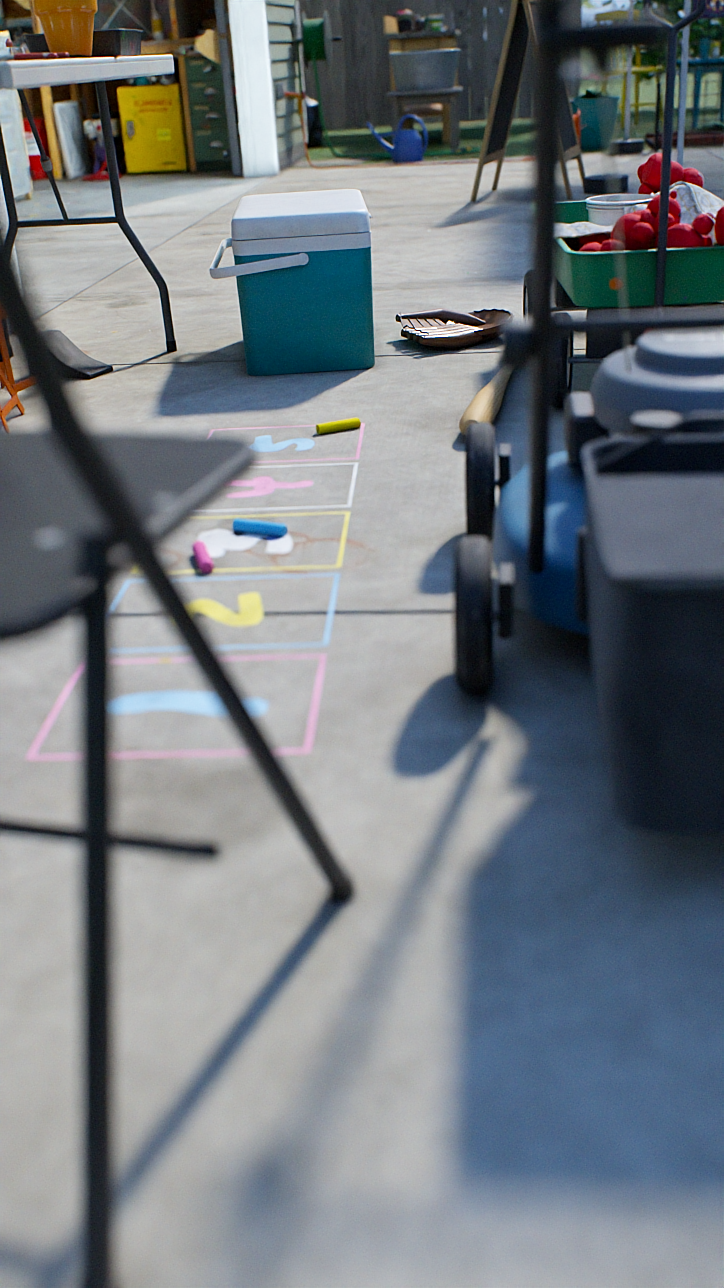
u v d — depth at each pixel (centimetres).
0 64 219.6
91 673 75.6
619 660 106.7
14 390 301.4
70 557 77.5
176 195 751.3
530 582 159.2
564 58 81.1
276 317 310.4
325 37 903.6
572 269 250.2
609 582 106.3
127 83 965.6
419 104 937.4
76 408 66.1
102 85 317.0
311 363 315.8
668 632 103.8
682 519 113.0
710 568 102.4
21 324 61.4
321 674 163.0
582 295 250.9
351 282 307.5
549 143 87.0
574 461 175.2
